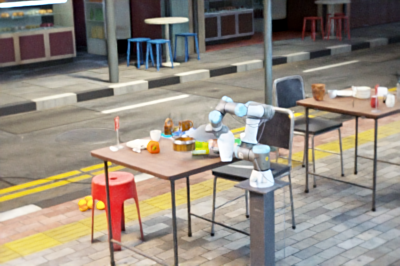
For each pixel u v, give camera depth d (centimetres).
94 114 884.4
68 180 625.9
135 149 426.2
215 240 484.3
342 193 568.7
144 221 524.4
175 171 386.0
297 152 689.3
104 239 493.1
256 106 381.3
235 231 498.8
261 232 391.2
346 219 513.6
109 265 451.1
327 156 671.4
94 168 658.8
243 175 467.2
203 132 417.5
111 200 466.0
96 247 479.6
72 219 532.8
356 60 1237.4
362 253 456.0
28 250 479.3
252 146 390.7
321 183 594.7
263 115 382.1
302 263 444.1
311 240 479.0
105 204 467.5
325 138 736.4
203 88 1029.8
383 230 491.7
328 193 570.1
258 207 388.8
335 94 559.0
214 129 385.6
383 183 589.3
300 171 629.2
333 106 531.8
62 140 760.9
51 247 483.1
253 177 383.7
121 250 473.5
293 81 615.6
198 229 505.1
